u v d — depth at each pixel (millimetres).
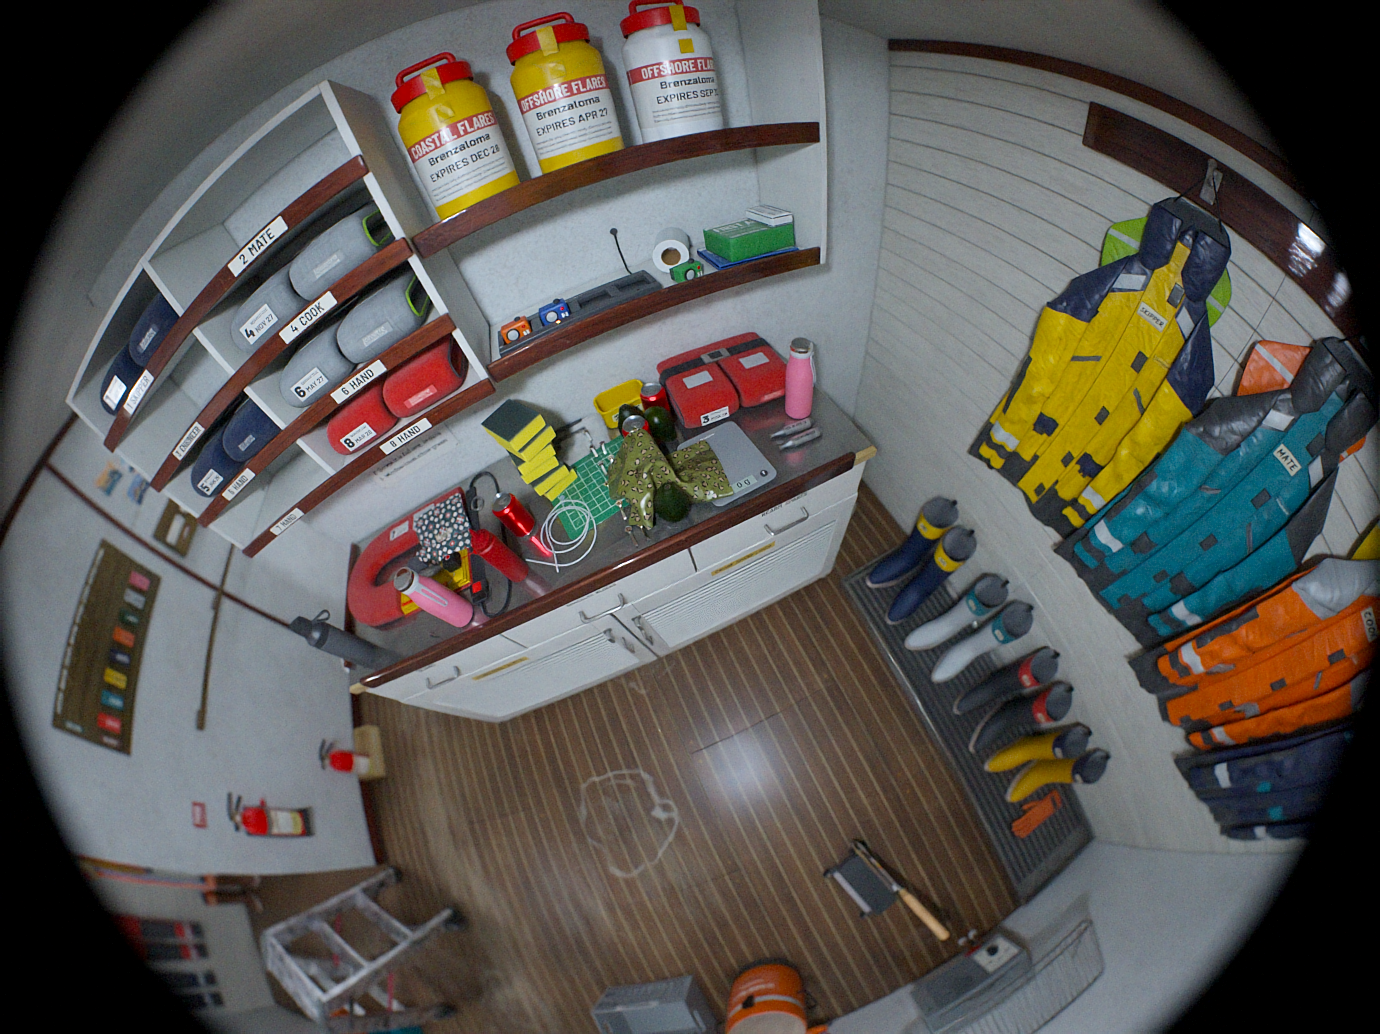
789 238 722
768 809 1201
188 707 622
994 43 264
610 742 1426
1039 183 441
